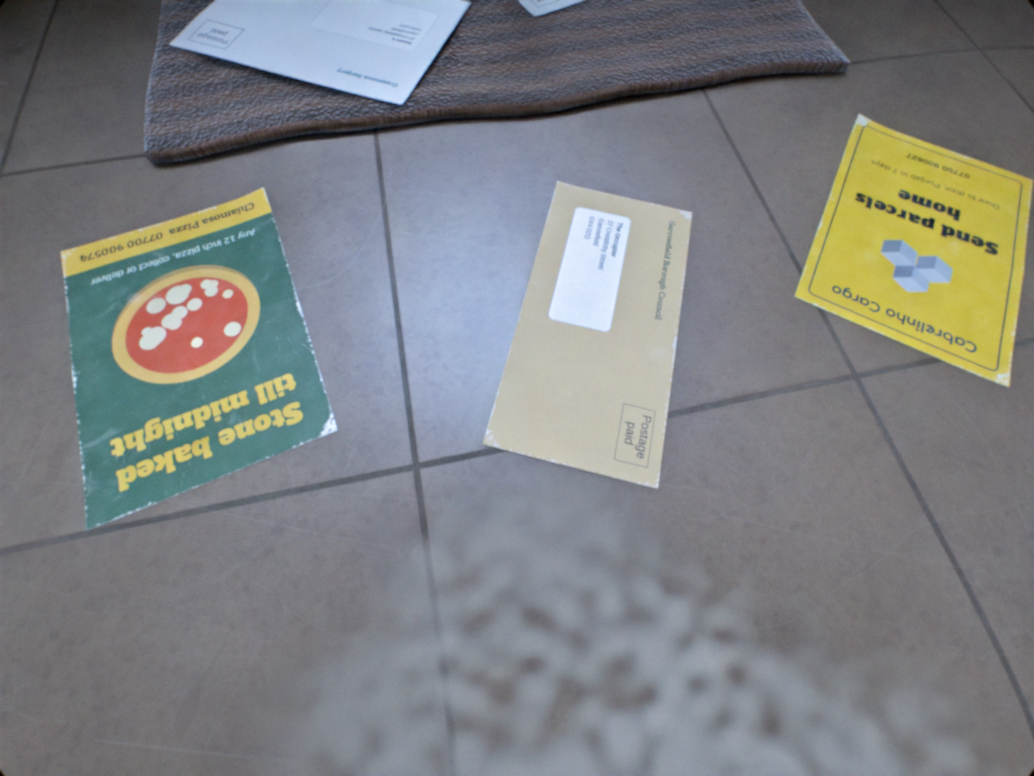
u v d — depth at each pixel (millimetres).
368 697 233
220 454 278
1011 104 414
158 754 223
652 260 337
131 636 241
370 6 434
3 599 247
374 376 300
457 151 377
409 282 328
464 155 376
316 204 353
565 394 296
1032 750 228
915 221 356
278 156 372
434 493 272
